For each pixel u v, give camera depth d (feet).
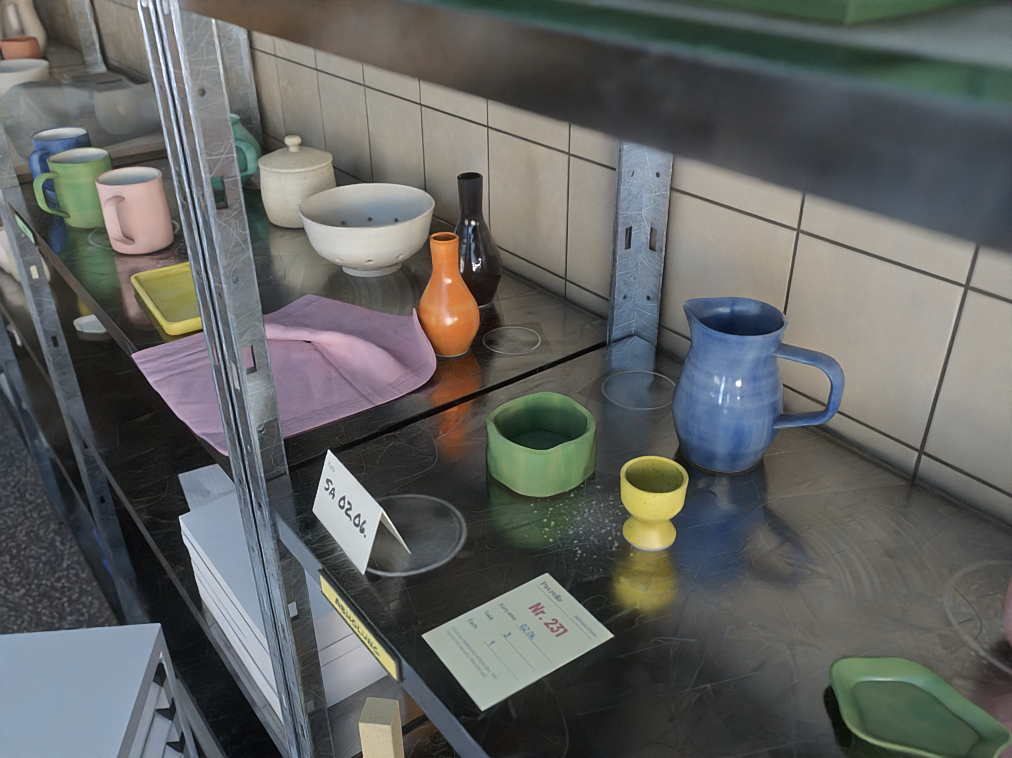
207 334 2.279
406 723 3.331
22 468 10.105
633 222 2.953
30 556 8.810
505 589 2.072
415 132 4.015
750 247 2.688
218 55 1.917
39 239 4.115
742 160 0.769
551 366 3.025
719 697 1.798
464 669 1.866
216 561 3.441
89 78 7.027
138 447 4.937
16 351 8.429
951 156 0.623
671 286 3.011
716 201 2.740
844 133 0.683
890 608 2.005
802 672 1.850
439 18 1.059
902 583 2.074
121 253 3.903
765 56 0.751
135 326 3.281
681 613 1.999
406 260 3.797
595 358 3.029
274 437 2.410
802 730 1.727
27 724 3.750
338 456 2.545
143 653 4.081
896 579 2.086
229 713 4.800
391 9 1.136
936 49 0.770
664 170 2.820
